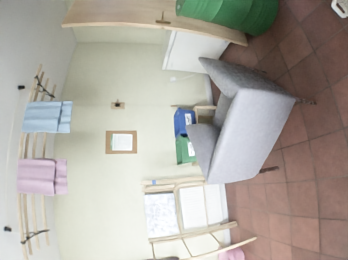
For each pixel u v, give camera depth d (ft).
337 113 2.736
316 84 3.208
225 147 2.942
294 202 3.743
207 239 6.453
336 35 2.501
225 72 2.958
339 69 2.591
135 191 6.075
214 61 3.716
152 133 7.076
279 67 4.316
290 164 4.010
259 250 4.800
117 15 3.914
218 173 3.348
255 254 4.967
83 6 3.564
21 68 2.846
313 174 3.285
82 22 3.420
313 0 2.811
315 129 3.296
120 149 6.328
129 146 6.511
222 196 7.307
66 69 6.075
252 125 2.791
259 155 3.435
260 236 4.867
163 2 4.754
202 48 6.883
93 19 3.579
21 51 2.689
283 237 3.899
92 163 5.717
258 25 4.448
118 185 5.886
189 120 6.604
